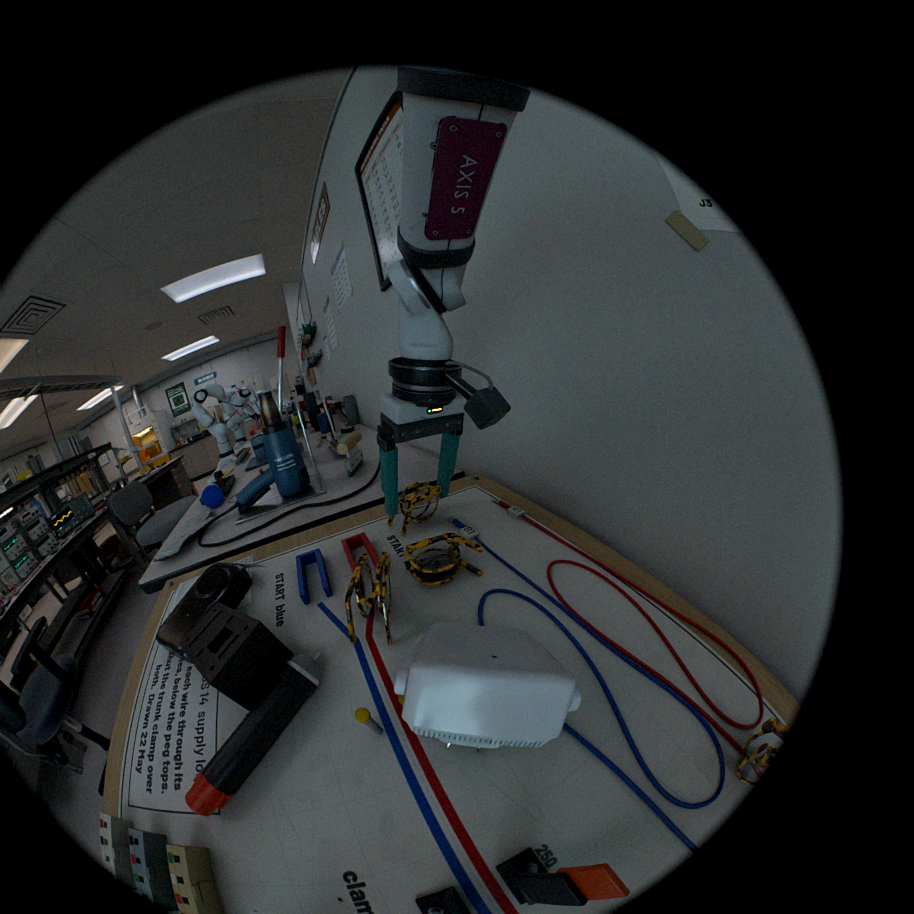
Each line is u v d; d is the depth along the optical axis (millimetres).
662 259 67
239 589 261
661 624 134
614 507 231
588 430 234
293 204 981
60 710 238
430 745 121
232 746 106
